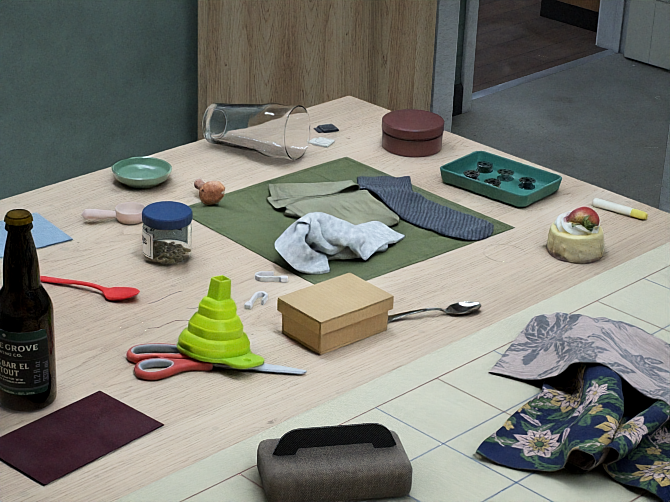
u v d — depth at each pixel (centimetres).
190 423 181.1
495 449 173.3
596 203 240.3
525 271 220.0
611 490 168.2
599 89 554.3
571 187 247.6
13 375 179.7
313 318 194.9
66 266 216.4
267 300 209.4
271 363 194.3
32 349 178.5
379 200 237.9
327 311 196.4
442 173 246.3
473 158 252.8
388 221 230.3
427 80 487.4
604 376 178.6
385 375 188.8
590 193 245.7
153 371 189.3
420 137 254.9
